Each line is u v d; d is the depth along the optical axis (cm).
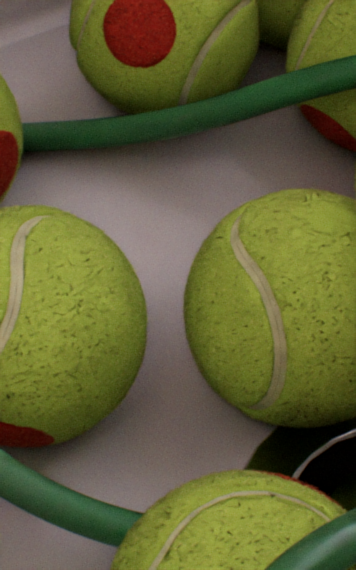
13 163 40.4
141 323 34.5
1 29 50.1
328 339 32.6
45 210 34.6
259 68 48.7
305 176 44.5
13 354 32.0
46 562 34.0
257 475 28.9
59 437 34.3
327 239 33.0
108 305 33.1
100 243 34.2
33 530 34.7
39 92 47.9
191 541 27.1
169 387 38.1
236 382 33.9
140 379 38.3
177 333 39.5
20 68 49.0
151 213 43.3
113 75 43.2
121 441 36.7
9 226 33.3
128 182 44.4
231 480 28.6
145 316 34.9
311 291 32.5
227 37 42.7
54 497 32.5
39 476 32.6
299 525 27.4
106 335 33.0
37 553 34.2
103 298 33.1
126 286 34.0
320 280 32.6
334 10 41.3
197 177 44.5
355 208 34.2
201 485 28.7
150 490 35.6
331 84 40.0
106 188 44.2
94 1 43.0
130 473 36.0
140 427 37.1
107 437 36.8
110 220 43.1
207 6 42.1
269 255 33.0
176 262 41.7
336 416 34.4
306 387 33.1
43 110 47.2
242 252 33.6
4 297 32.1
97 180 44.5
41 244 32.9
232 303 33.2
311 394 33.3
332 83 40.0
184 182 44.3
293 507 27.7
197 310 34.1
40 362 32.2
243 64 44.0
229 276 33.4
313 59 41.7
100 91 44.7
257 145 45.6
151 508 29.3
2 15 49.9
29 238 33.0
